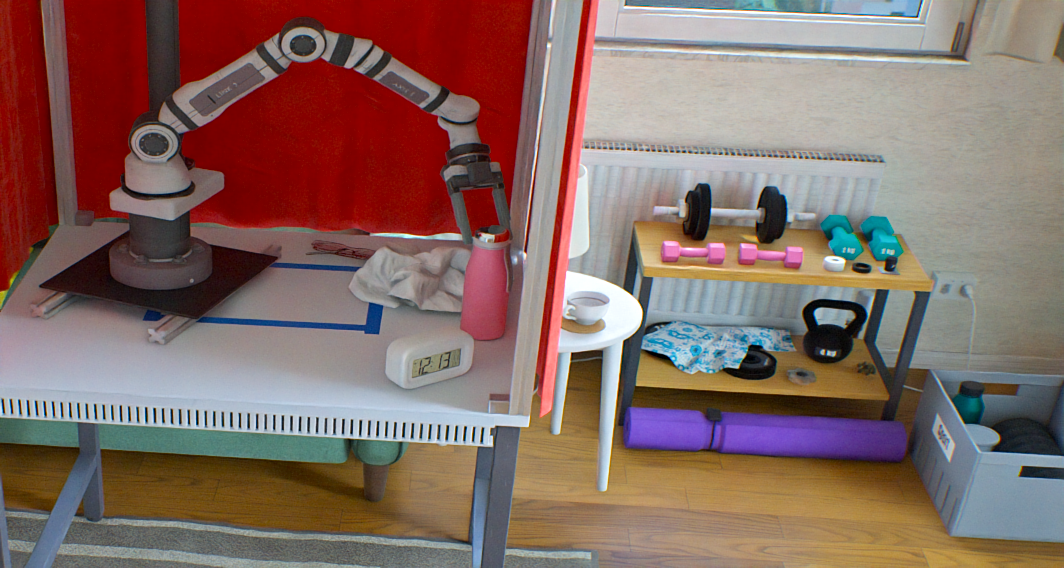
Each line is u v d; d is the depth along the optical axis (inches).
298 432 92.18
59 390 93.41
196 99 97.88
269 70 97.00
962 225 152.43
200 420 92.26
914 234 153.47
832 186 147.36
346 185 114.82
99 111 113.19
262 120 111.95
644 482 140.07
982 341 159.48
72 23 109.44
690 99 147.84
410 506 135.75
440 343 93.21
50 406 92.72
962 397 138.91
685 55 144.26
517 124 110.26
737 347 149.70
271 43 96.33
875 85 145.30
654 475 141.20
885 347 160.98
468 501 136.66
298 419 91.60
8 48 101.98
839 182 147.26
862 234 148.17
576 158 82.47
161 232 102.53
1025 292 155.87
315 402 92.43
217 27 108.79
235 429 92.37
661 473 141.54
